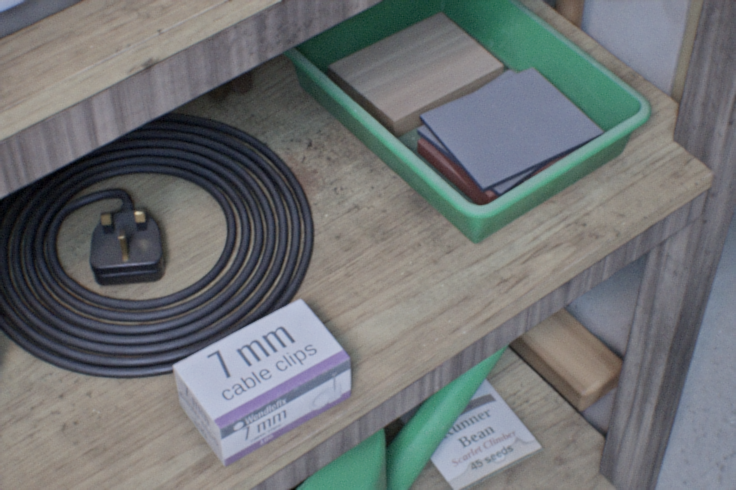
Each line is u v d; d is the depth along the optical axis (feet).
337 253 3.282
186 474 2.911
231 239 3.281
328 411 3.007
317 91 3.524
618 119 3.434
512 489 4.590
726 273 5.366
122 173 3.423
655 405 4.159
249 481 2.924
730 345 5.155
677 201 3.408
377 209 3.367
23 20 1.966
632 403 4.257
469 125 3.367
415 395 3.161
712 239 3.659
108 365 3.068
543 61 3.567
